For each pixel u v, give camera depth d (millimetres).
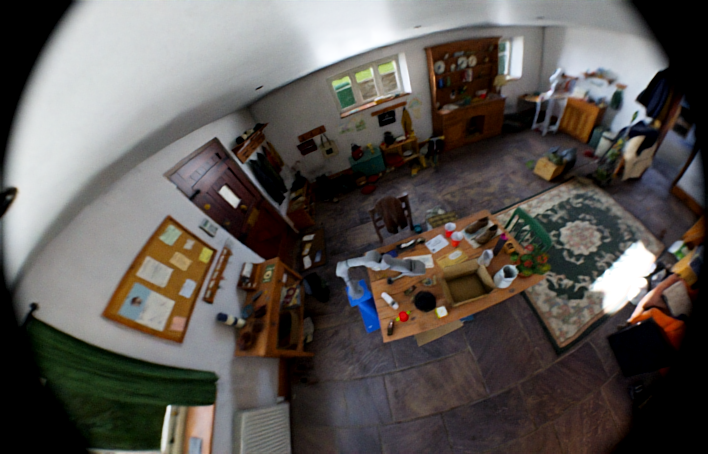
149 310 683
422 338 1216
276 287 1532
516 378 917
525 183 2142
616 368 491
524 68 2542
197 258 1149
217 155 1763
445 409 976
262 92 1844
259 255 1956
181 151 1240
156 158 988
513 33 2060
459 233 1175
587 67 1523
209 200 1504
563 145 2306
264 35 386
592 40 1146
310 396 1331
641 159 1008
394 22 814
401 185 3084
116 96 179
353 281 1210
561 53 1861
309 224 3121
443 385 1110
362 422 1079
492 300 887
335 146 3323
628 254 907
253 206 2154
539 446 483
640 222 948
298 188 3274
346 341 1638
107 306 468
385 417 1066
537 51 2242
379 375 1330
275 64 821
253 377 1154
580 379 640
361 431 1026
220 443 603
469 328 1342
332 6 369
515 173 2339
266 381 1247
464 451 700
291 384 1452
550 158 1896
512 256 846
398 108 3073
